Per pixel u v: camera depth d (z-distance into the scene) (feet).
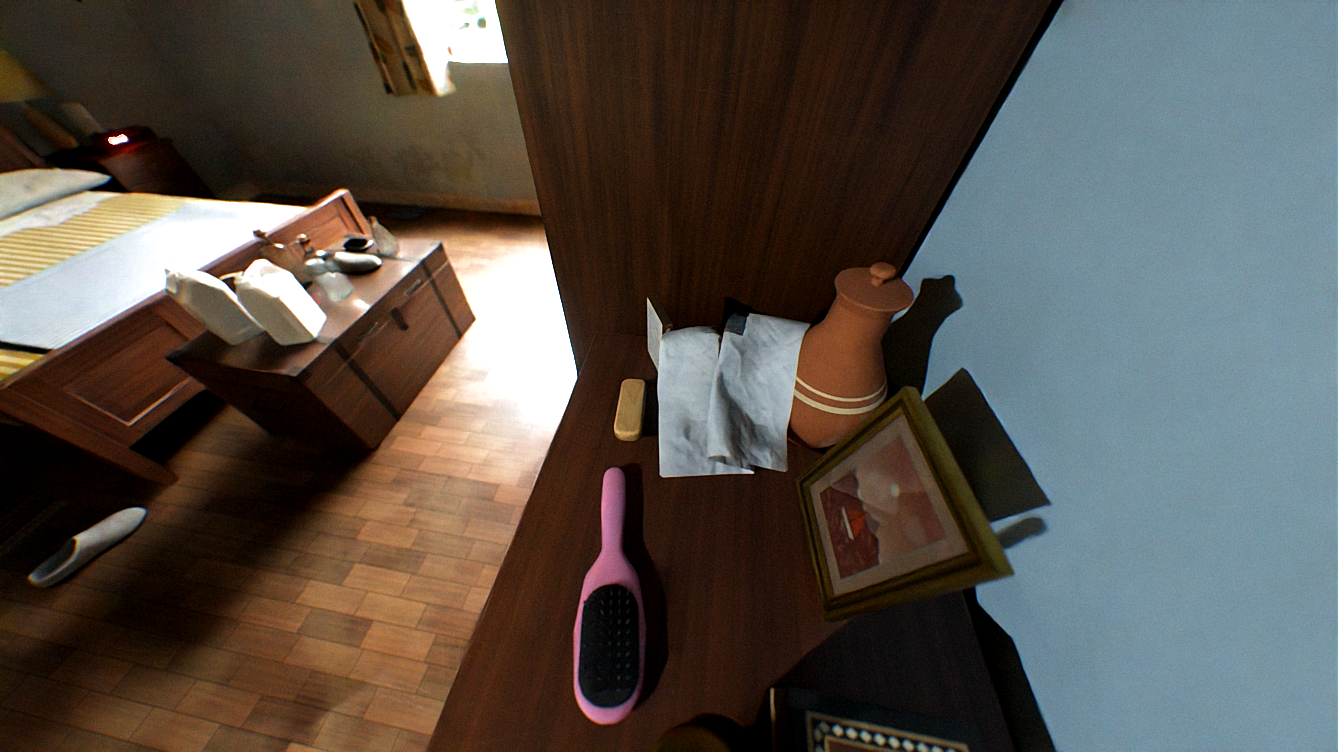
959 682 1.109
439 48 7.464
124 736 3.255
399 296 5.211
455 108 8.381
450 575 4.112
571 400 1.816
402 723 3.315
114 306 4.615
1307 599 0.632
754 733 1.035
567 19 1.442
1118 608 0.894
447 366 6.226
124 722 3.314
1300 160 0.701
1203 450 0.782
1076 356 1.068
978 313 1.468
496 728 1.040
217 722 3.316
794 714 0.879
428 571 4.139
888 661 1.142
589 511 1.450
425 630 3.775
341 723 3.314
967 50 1.327
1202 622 0.752
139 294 4.784
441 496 4.718
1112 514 0.930
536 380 6.024
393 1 6.737
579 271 2.292
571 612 1.225
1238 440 0.734
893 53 1.364
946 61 1.356
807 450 1.634
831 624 1.205
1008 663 1.156
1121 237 0.990
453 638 3.731
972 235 1.558
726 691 1.094
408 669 3.567
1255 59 0.779
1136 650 0.850
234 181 10.205
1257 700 0.671
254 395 4.487
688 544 1.369
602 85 1.579
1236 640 0.704
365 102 8.598
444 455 5.108
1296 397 0.671
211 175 9.728
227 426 5.416
